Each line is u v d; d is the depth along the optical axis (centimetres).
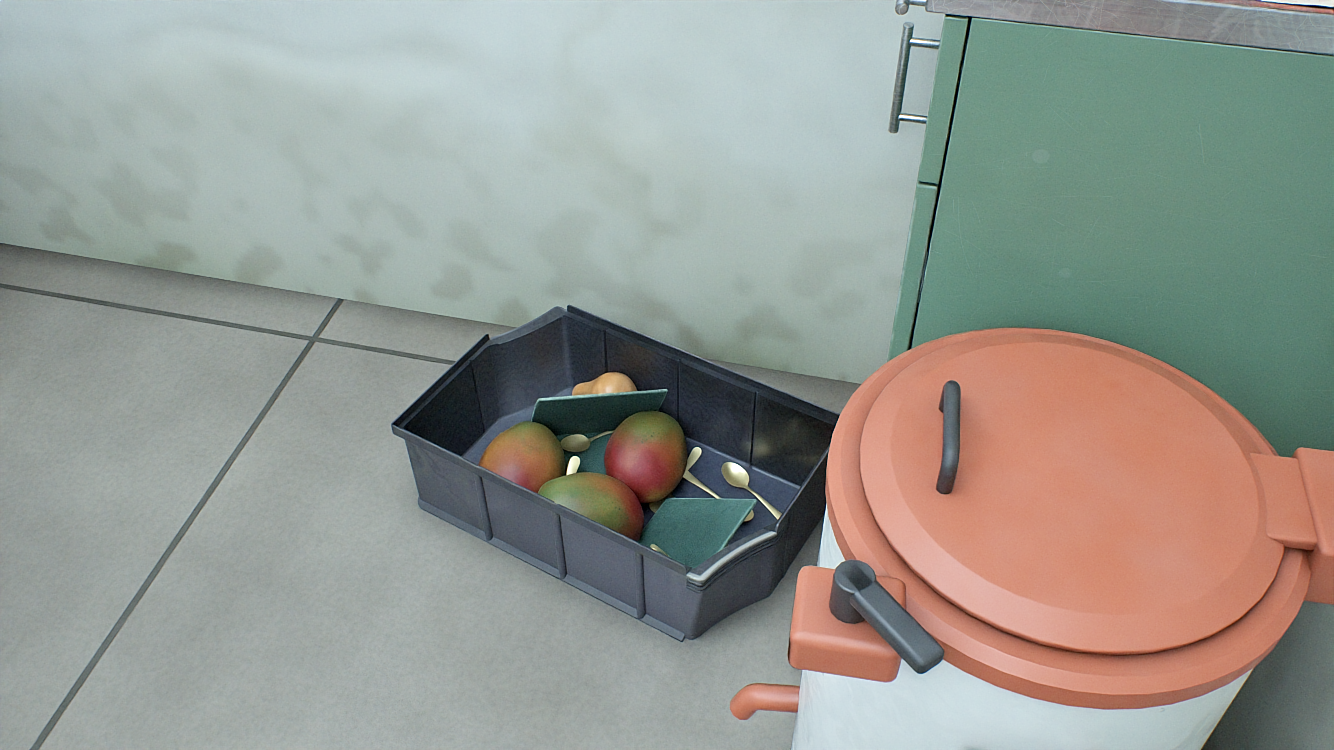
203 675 143.6
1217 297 98.7
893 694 88.0
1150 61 86.4
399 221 178.5
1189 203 93.4
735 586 143.6
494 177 168.2
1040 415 89.8
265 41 161.7
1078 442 87.8
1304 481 85.7
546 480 153.4
